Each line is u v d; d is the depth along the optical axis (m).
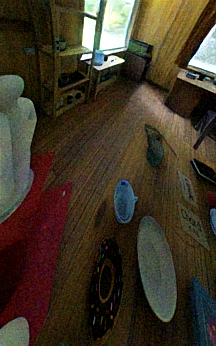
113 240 0.481
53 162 1.209
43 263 0.880
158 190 0.632
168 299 0.459
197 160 0.738
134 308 0.447
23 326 0.216
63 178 1.137
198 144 1.596
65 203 1.033
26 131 0.483
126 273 0.473
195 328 0.446
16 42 1.129
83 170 1.195
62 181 1.124
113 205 0.558
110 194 0.578
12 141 0.445
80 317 0.424
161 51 2.642
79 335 0.413
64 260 0.900
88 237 0.497
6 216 0.529
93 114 1.713
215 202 0.625
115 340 0.419
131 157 0.705
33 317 0.800
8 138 0.244
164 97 2.546
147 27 2.709
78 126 1.521
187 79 1.977
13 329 0.211
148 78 3.008
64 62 1.590
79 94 1.767
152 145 0.753
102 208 0.546
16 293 0.827
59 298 0.433
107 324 0.408
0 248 0.494
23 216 0.536
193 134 1.882
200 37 2.134
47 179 1.123
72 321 0.420
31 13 1.092
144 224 0.531
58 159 1.231
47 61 1.405
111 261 0.459
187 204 0.631
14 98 0.318
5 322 0.790
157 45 2.664
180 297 0.479
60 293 0.437
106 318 0.410
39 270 0.867
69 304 0.430
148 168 0.687
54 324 0.415
